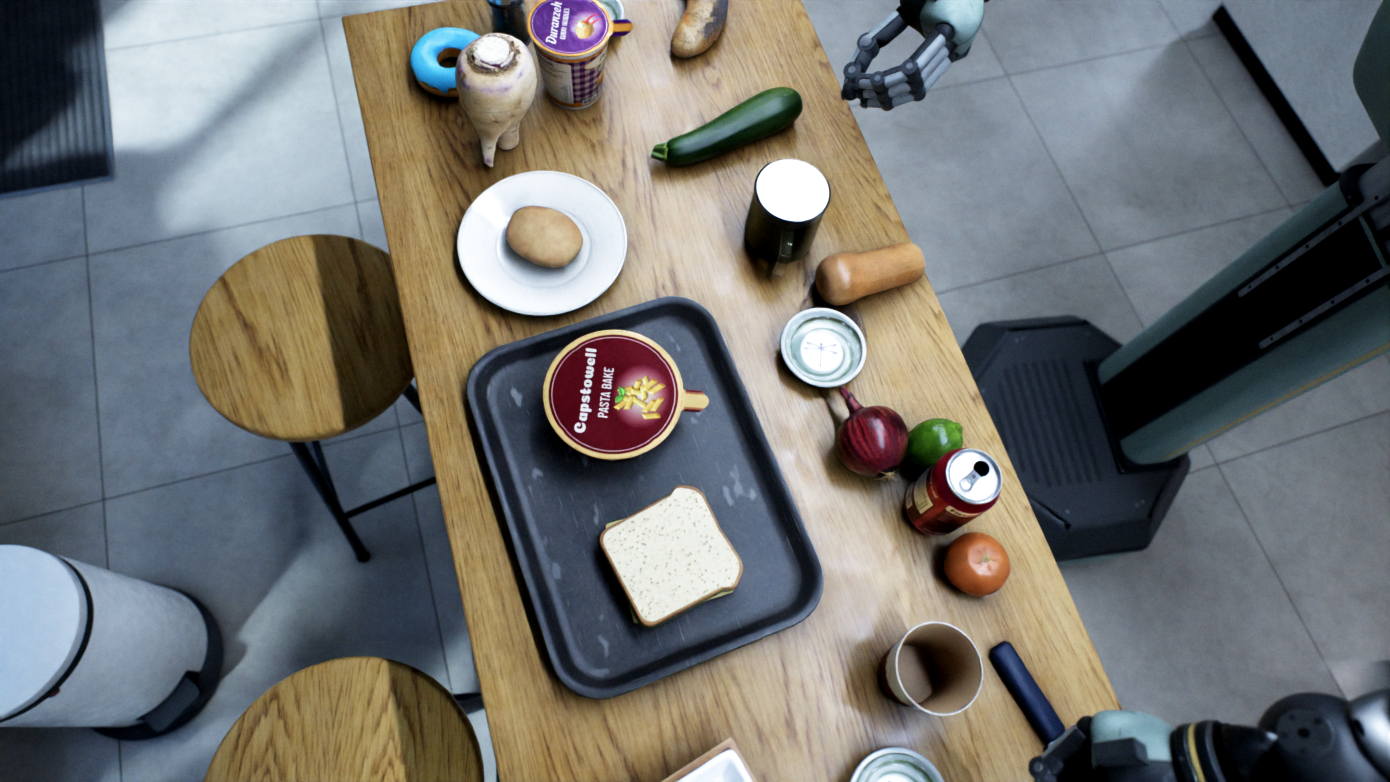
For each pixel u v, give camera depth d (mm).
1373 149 2190
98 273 1930
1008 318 2114
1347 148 2226
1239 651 1851
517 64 903
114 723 1508
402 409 1878
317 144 2114
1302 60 2285
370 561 1749
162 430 1809
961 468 801
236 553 1729
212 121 2110
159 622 1486
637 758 789
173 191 2026
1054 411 1741
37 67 2115
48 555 1294
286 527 1758
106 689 1370
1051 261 2190
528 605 831
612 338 886
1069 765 666
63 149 2036
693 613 840
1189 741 607
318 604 1708
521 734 787
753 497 890
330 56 2219
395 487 1811
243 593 1702
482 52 890
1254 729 574
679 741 798
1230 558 1930
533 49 1090
